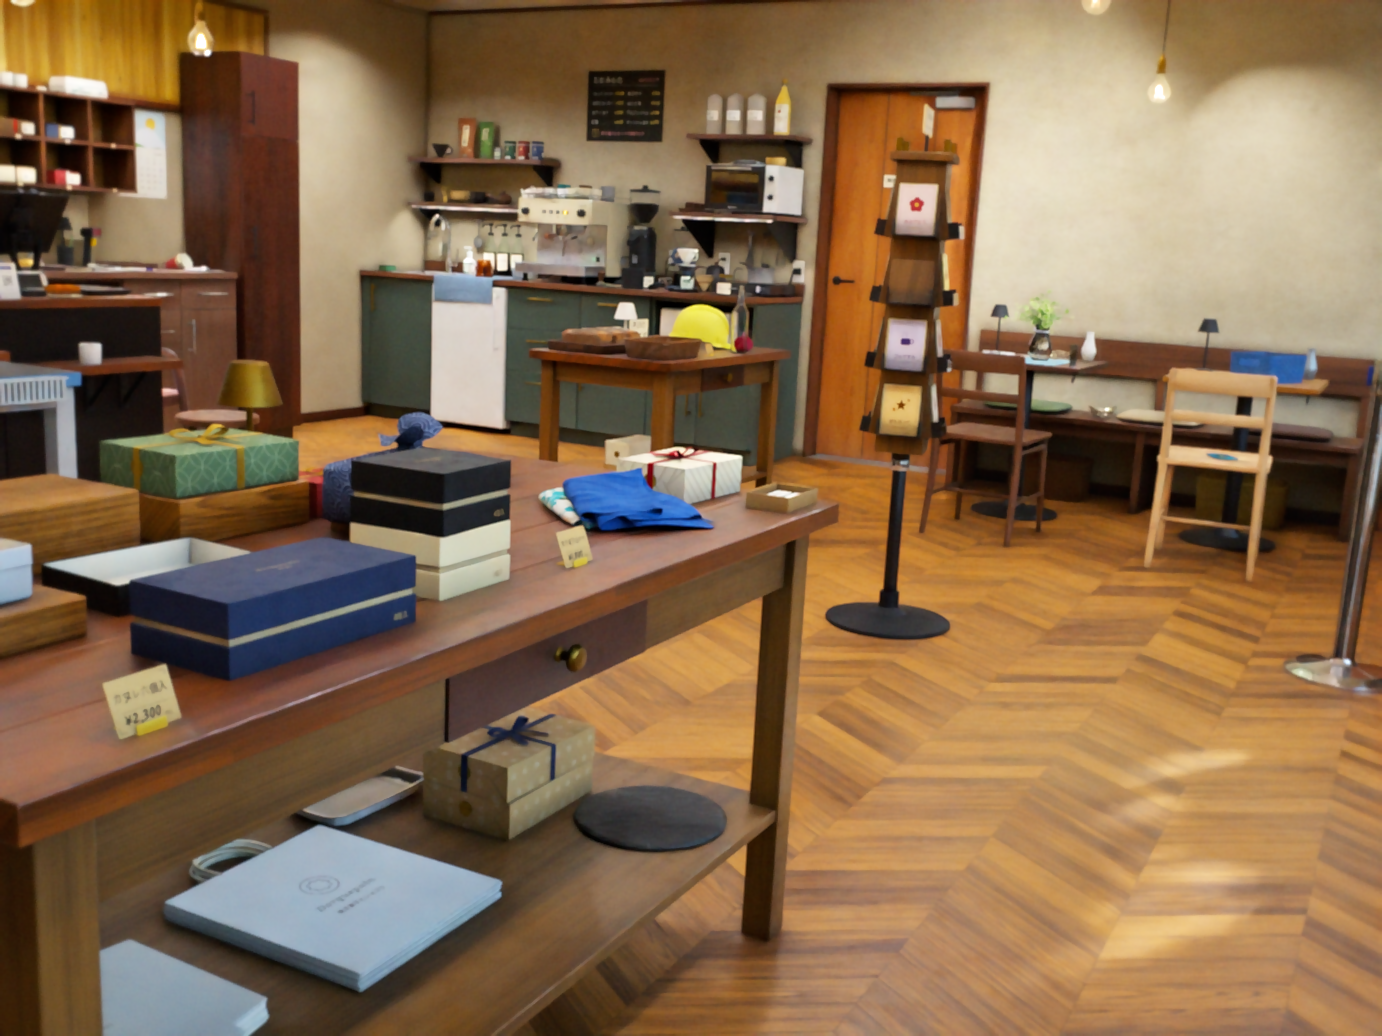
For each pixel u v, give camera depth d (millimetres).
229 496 1760
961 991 2214
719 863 2119
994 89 6982
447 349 8100
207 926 1793
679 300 7365
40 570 1546
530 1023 2061
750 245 7723
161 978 1635
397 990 1692
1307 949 2411
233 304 6923
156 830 1129
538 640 1505
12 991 1046
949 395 5701
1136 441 6497
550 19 8154
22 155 6179
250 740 1139
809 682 3751
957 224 4062
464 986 1709
